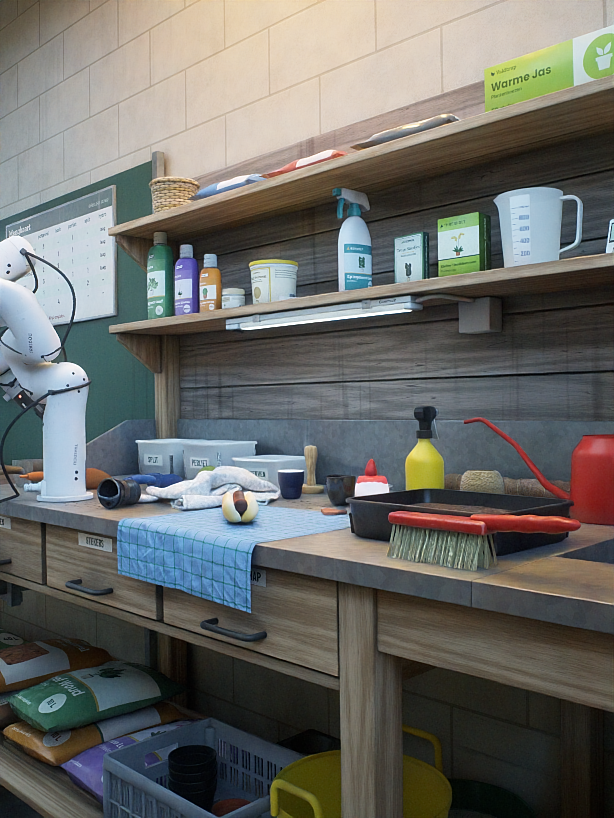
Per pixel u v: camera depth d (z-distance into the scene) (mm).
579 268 1396
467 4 1844
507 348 1745
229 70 2448
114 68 2907
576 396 1633
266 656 1267
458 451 1819
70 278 3042
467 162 1769
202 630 1374
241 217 2264
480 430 1777
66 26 3154
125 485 1690
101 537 1602
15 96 3470
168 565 1376
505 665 968
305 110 2219
